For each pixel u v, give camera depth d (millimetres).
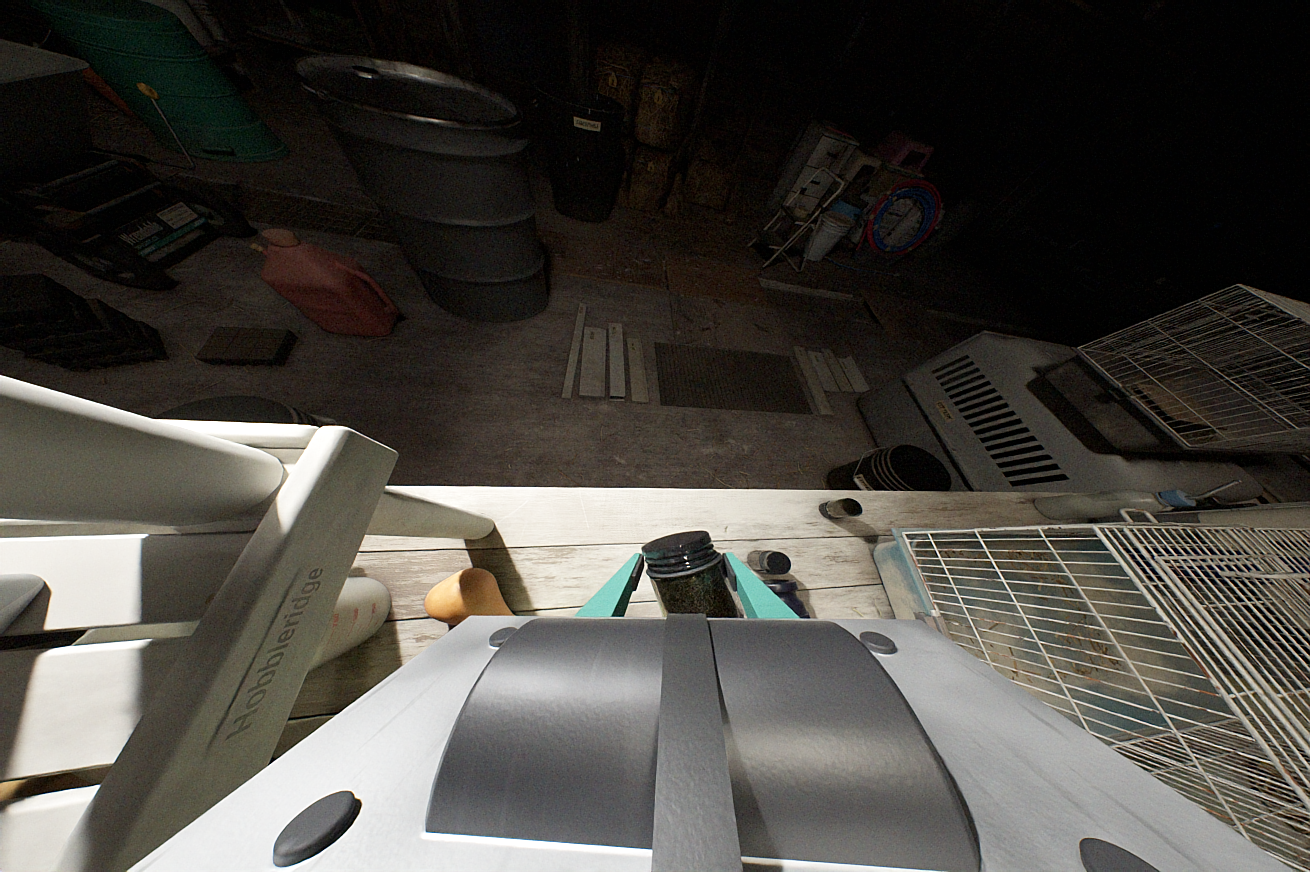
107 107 1829
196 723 84
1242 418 1044
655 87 2007
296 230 1636
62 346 987
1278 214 4428
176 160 1721
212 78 1613
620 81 2026
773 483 1441
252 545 103
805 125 3261
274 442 124
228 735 92
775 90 3049
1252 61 2954
